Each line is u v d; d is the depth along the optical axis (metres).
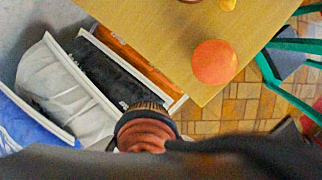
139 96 0.466
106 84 0.447
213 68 0.185
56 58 0.303
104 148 0.098
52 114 0.269
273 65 0.733
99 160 0.051
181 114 1.258
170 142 0.058
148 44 0.264
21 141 0.193
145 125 0.114
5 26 0.256
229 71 0.185
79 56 0.444
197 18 0.227
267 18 0.193
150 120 0.117
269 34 0.203
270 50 0.687
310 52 0.273
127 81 0.471
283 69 0.703
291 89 0.939
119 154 0.057
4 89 0.209
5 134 0.193
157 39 0.257
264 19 0.195
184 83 0.279
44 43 0.292
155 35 0.254
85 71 0.432
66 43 0.631
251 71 0.987
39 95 0.259
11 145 0.201
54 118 0.271
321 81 0.811
